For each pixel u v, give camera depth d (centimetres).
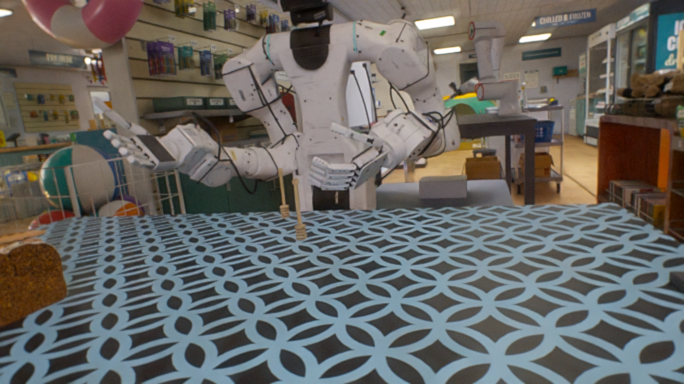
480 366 33.0
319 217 87.1
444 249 60.8
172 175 216.1
